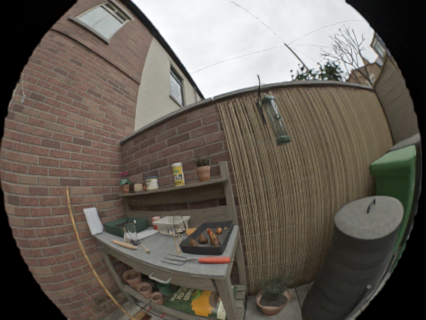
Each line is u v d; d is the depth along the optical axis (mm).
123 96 1214
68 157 522
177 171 783
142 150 1046
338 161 550
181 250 476
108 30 626
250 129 764
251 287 645
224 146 824
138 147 1067
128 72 1236
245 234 728
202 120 891
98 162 845
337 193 533
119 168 1101
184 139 916
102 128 915
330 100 576
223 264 334
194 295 488
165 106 2320
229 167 804
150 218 896
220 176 814
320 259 504
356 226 201
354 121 489
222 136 834
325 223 540
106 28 558
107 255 569
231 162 785
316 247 529
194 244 474
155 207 948
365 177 427
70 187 508
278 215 679
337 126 558
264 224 683
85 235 507
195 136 893
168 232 699
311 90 633
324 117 601
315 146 623
